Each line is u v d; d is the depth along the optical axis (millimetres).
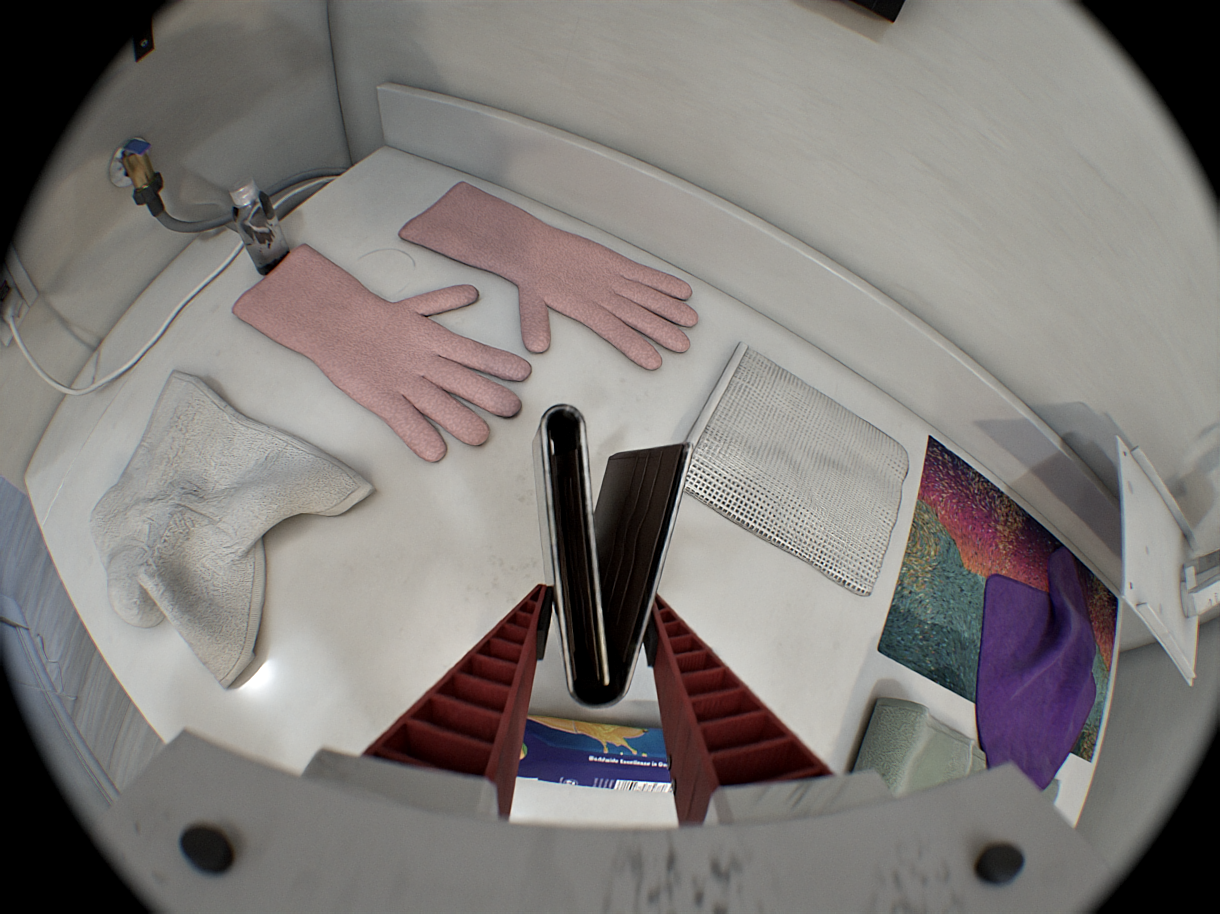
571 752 245
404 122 454
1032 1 113
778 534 371
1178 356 219
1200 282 158
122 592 220
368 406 350
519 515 348
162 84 213
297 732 256
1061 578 413
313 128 468
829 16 222
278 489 288
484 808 53
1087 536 417
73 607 822
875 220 342
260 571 287
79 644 786
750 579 358
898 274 369
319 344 358
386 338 378
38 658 651
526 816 266
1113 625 407
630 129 382
